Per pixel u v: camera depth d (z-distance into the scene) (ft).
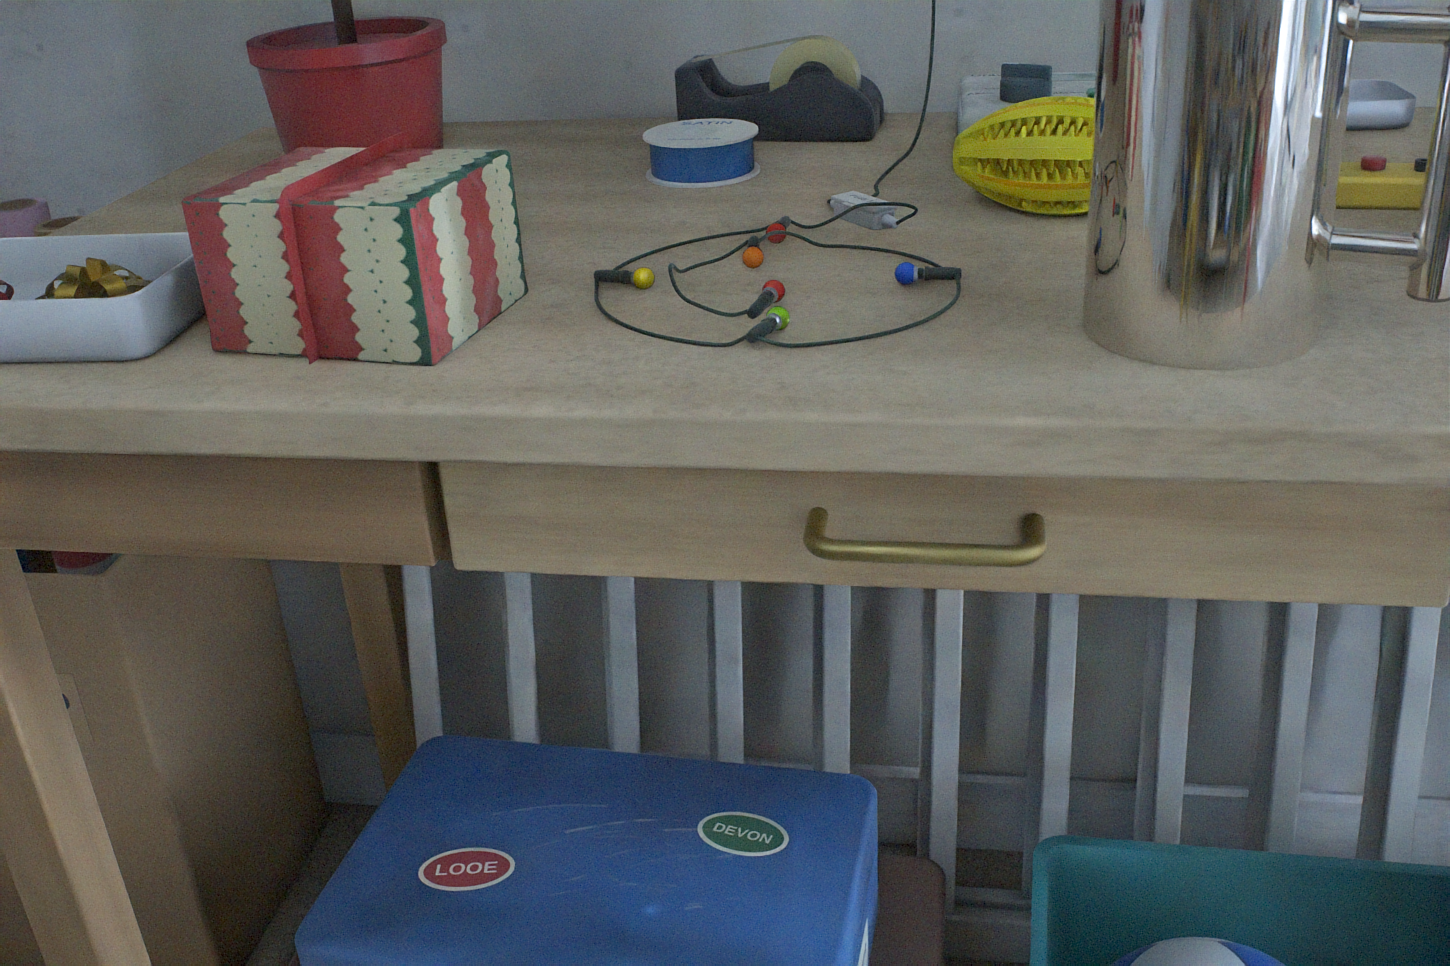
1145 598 4.222
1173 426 1.890
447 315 2.245
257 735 4.499
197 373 2.259
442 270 2.215
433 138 3.139
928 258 2.571
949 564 2.058
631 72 3.776
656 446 2.037
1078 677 4.386
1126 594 2.162
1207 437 1.887
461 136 3.722
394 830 3.482
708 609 4.228
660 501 2.229
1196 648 4.269
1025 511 2.128
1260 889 3.707
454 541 2.330
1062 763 4.069
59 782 2.810
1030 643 4.361
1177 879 3.748
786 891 3.216
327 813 5.032
